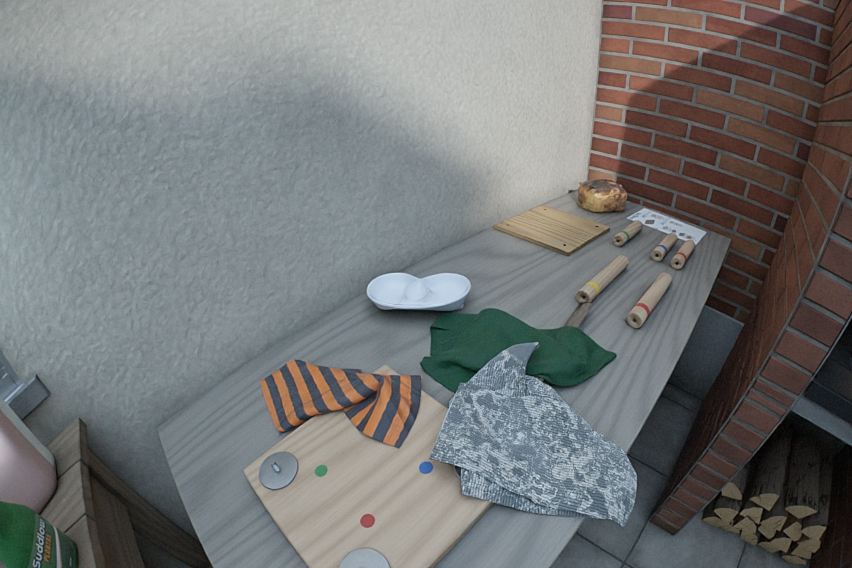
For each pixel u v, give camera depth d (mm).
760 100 783
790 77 668
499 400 526
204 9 256
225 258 502
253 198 495
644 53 929
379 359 620
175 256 426
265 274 578
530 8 701
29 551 129
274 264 584
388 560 356
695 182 1104
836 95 459
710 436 875
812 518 816
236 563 347
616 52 986
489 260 877
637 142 1156
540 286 792
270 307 615
